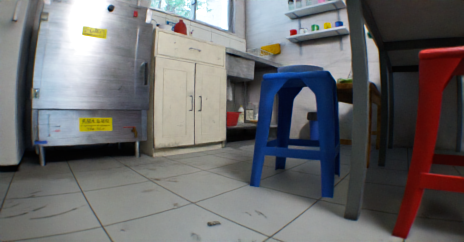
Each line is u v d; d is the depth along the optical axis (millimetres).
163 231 495
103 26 1088
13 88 727
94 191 706
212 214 610
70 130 1019
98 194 684
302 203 675
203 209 643
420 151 385
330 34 2011
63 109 960
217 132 1735
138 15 1283
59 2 919
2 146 686
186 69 1515
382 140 1062
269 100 858
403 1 592
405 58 1294
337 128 929
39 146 892
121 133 1239
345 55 1966
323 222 532
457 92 1182
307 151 761
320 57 2156
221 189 830
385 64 1042
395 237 393
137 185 825
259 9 2694
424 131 381
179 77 1476
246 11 2847
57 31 903
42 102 874
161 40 1384
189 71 1534
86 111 1085
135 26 1230
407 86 1557
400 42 976
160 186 835
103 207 588
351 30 527
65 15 923
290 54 2407
